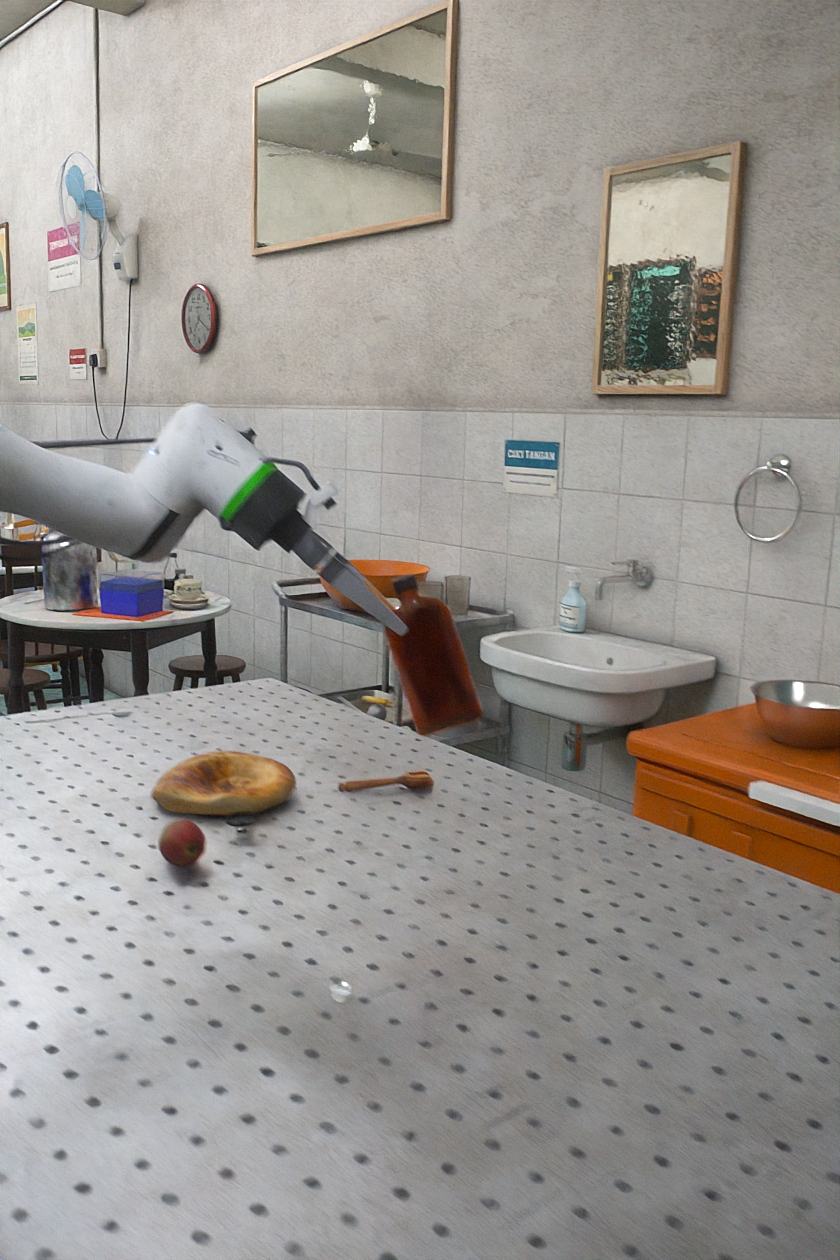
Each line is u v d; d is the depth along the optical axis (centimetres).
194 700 233.3
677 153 252.1
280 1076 100.6
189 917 132.2
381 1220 82.7
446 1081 100.7
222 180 410.2
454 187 311.8
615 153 266.0
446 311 319.7
